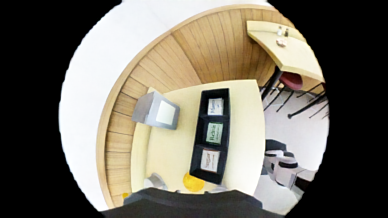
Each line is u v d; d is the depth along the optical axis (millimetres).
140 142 286
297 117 423
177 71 545
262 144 127
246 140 151
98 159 97
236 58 552
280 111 623
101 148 121
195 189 135
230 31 308
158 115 194
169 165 230
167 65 437
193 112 254
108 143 158
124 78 203
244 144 151
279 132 574
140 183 232
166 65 429
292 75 204
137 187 208
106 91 153
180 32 385
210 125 202
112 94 169
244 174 123
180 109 289
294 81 196
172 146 251
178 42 489
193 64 762
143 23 165
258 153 125
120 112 215
